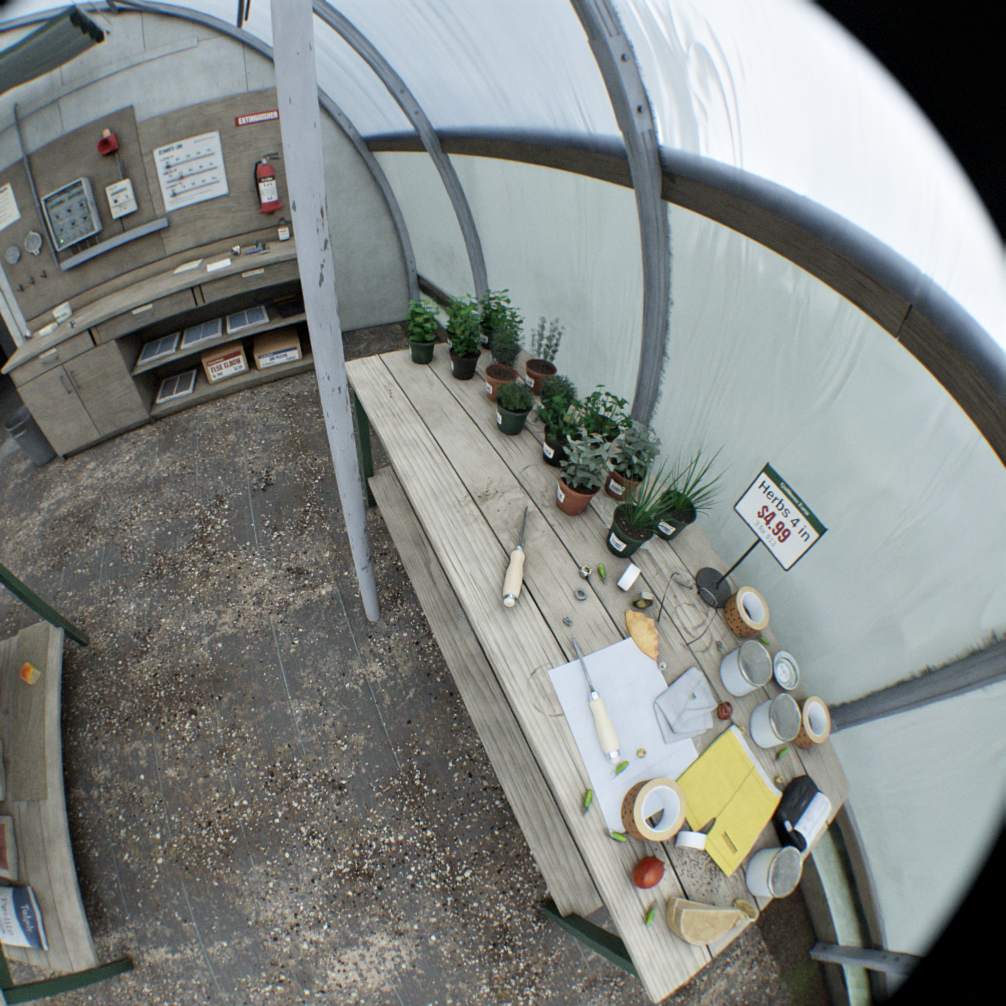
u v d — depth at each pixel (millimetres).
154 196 1665
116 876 898
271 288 2526
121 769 1161
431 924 915
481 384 1263
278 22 229
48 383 1796
